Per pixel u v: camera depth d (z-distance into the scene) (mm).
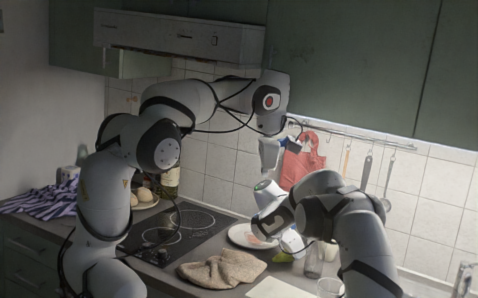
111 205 927
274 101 1246
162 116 975
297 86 1394
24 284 1853
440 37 1178
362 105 1309
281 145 1359
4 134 1806
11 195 1897
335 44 1314
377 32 1252
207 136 1981
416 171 1582
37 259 1780
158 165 929
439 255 1597
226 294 1389
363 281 877
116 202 933
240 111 1281
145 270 1469
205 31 1356
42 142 1973
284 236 1530
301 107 1401
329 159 1729
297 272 1562
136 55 1793
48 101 1953
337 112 1349
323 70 1345
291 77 1398
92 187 912
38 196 1922
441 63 1188
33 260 1794
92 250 989
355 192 1076
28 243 1789
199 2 1506
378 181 1653
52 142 2020
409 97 1243
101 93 2211
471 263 1421
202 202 2058
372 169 1656
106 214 928
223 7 1467
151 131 926
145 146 912
